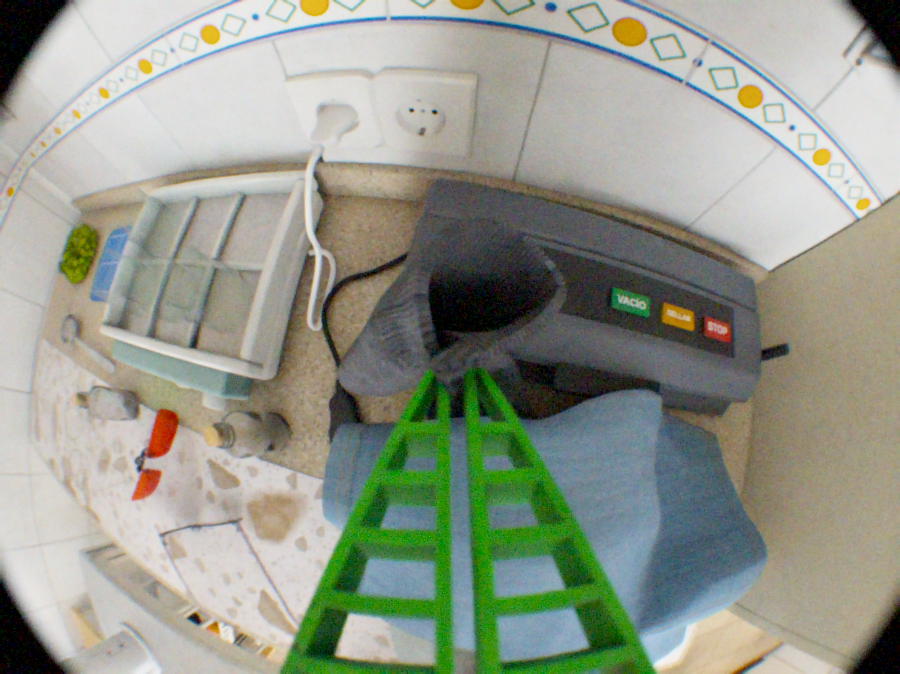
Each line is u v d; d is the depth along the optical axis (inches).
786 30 2.01
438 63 6.84
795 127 4.36
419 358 4.03
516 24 5.23
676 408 11.29
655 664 8.46
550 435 7.78
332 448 7.19
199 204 11.24
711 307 9.57
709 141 6.79
